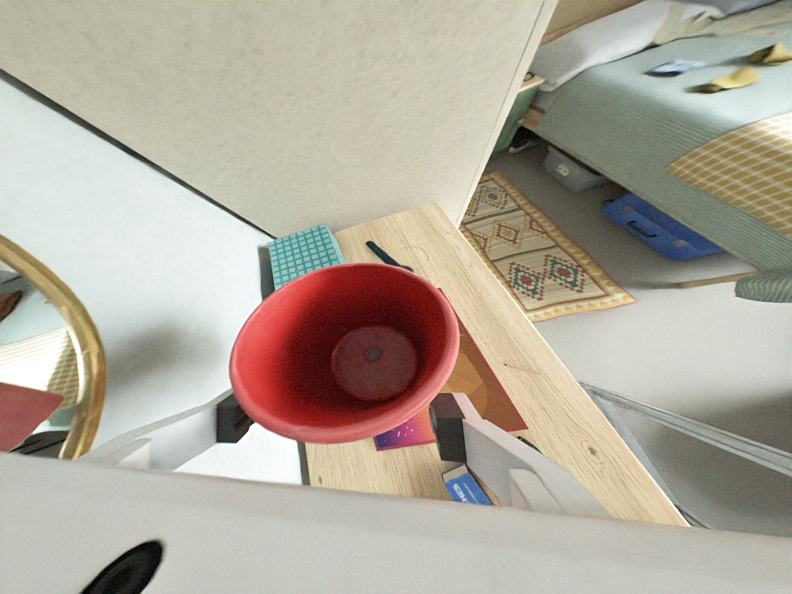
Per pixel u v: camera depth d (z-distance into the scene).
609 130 0.938
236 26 0.179
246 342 0.093
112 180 0.232
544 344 0.284
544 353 0.280
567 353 0.967
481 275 0.349
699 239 0.901
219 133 0.258
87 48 0.174
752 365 0.804
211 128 0.251
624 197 1.082
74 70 0.184
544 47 1.108
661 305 0.956
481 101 0.290
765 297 0.712
